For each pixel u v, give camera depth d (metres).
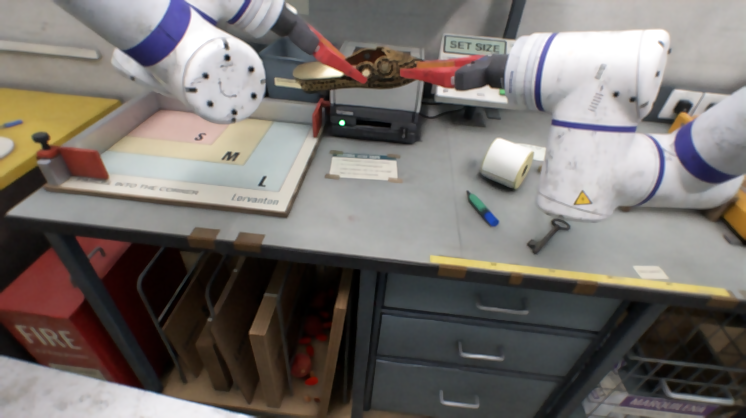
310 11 1.107
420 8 1.076
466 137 1.011
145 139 0.866
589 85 0.452
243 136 0.908
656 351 1.386
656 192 0.492
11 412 0.472
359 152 0.911
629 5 1.024
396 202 0.767
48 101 1.271
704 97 1.112
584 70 0.451
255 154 0.849
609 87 0.441
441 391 1.027
